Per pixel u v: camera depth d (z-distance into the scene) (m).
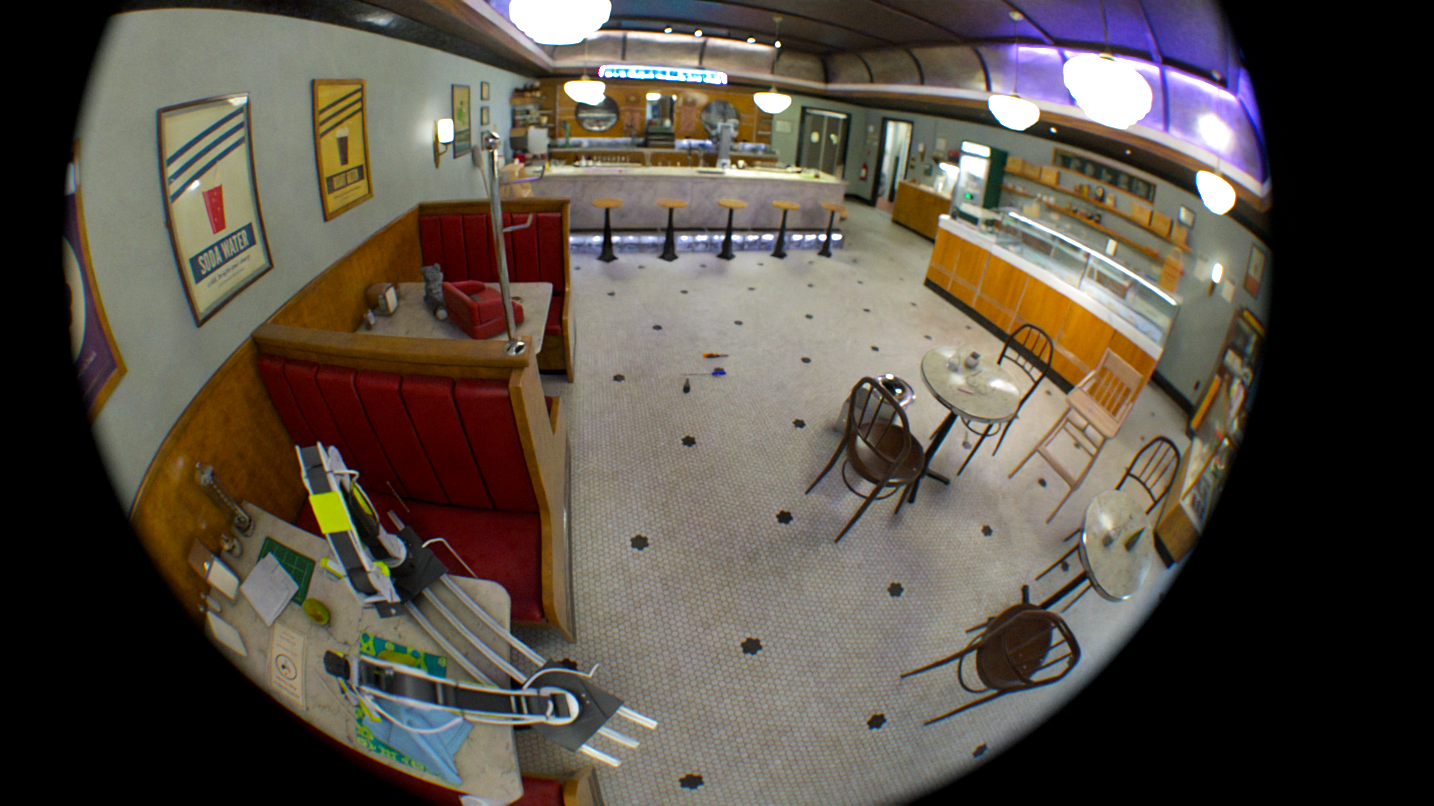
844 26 4.096
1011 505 1.217
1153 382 1.469
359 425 0.862
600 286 3.796
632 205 4.693
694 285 3.931
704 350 2.881
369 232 1.685
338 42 1.154
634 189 4.623
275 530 0.436
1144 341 1.138
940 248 3.821
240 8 0.460
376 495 0.951
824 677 0.679
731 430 2.105
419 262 2.316
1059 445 1.469
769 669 0.766
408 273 2.140
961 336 3.004
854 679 0.631
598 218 4.678
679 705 0.631
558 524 1.115
